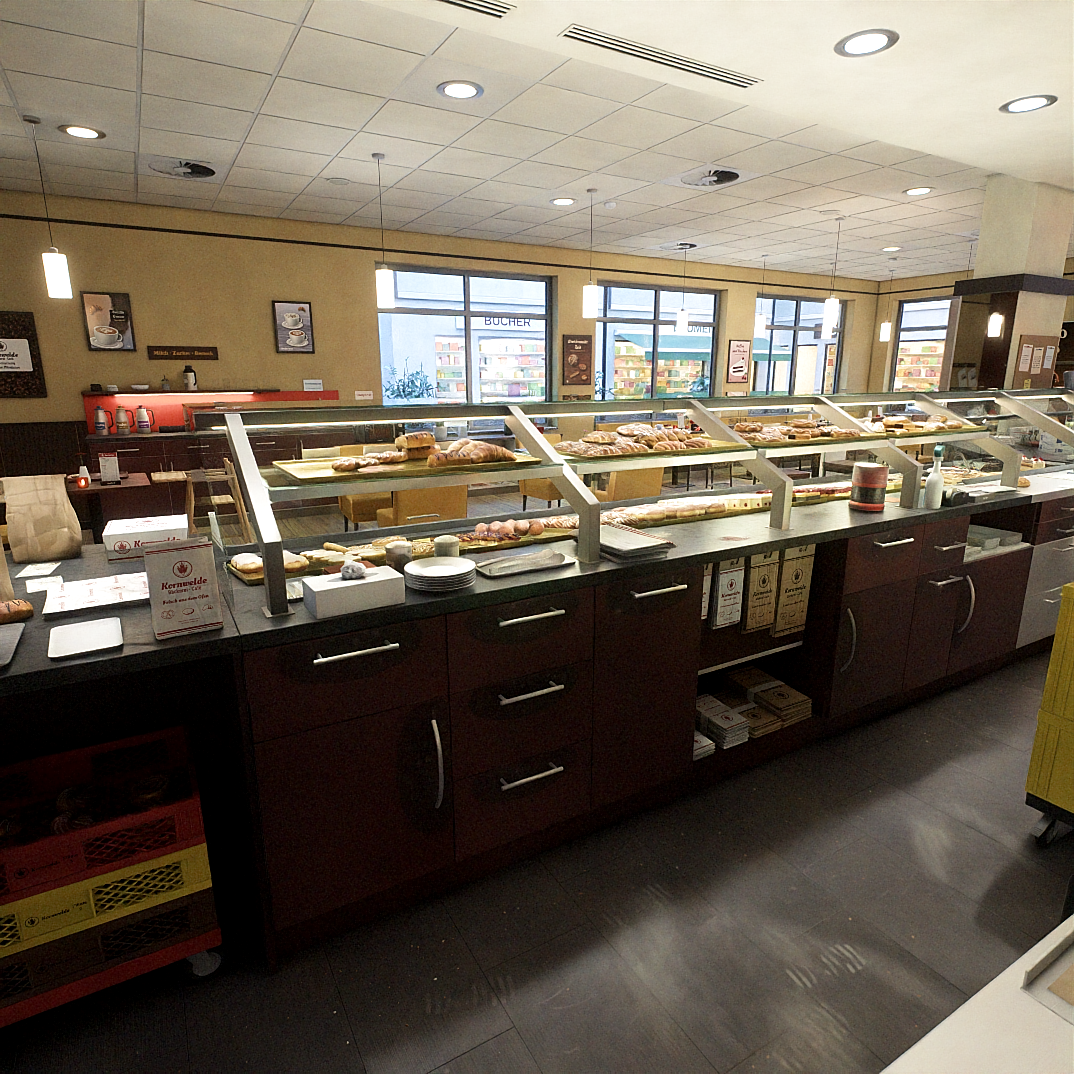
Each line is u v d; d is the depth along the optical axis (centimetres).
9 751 178.0
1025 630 343.6
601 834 225.4
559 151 487.1
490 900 197.3
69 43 326.5
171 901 158.5
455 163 514.6
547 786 203.6
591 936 184.7
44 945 146.6
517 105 403.2
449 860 191.0
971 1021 63.5
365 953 179.4
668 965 175.6
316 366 743.4
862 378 1214.9
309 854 168.7
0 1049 154.1
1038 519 326.7
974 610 312.8
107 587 176.5
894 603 277.9
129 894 153.8
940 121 393.6
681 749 230.6
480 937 184.4
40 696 178.9
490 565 201.9
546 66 351.8
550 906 195.1
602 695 207.2
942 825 229.7
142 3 292.1
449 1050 153.7
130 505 634.2
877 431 302.4
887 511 280.6
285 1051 153.5
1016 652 357.2
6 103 399.0
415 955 178.7
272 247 697.7
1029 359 558.8
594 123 432.5
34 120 420.1
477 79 367.9
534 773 200.0
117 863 150.6
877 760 268.2
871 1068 149.6
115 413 658.2
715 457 241.9
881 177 553.7
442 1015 162.0
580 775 209.5
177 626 148.3
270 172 537.0
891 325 1178.0
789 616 263.7
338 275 735.4
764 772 260.2
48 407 631.7
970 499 298.4
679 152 489.7
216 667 199.9
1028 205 527.1
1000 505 305.0
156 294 655.8
